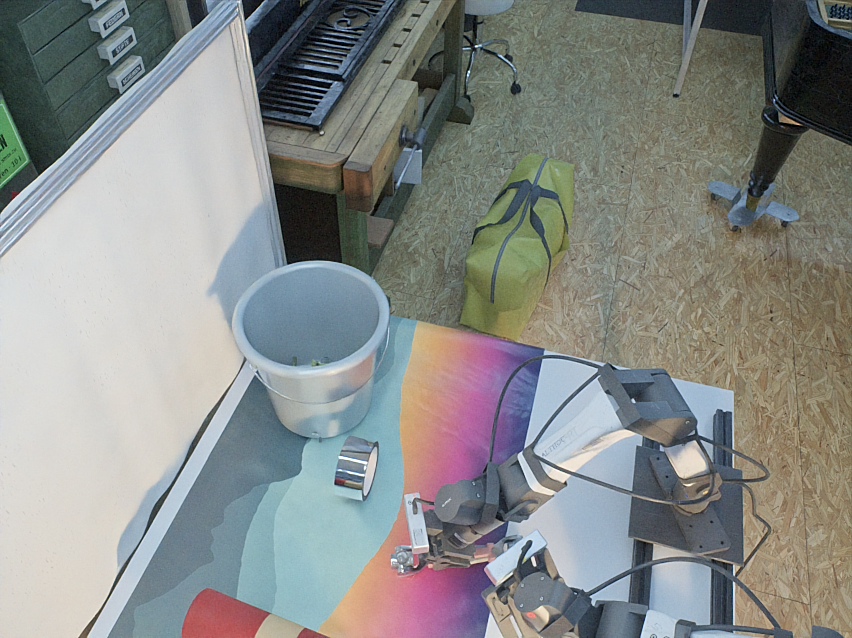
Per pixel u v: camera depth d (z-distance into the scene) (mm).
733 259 3117
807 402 2617
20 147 1230
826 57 2317
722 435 1473
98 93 1381
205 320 1419
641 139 3710
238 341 1314
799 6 2484
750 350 2778
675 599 1281
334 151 2155
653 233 3226
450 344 1661
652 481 1394
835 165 3573
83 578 1192
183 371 1390
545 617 925
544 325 2855
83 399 1096
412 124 2465
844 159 3607
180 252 1279
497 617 1047
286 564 1316
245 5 2703
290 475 1435
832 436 2522
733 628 834
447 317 2880
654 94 3997
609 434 1055
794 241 3197
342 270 1443
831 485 2394
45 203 899
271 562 1318
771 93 2585
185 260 1300
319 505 1393
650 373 1083
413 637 1233
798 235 3223
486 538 1351
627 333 2830
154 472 1359
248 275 1566
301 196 2581
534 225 2727
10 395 944
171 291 1284
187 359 1396
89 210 1017
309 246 2751
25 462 994
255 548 1336
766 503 2349
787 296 2971
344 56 2476
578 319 2878
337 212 2518
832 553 2237
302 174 2165
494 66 4191
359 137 2205
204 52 1220
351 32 2574
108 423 1182
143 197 1143
